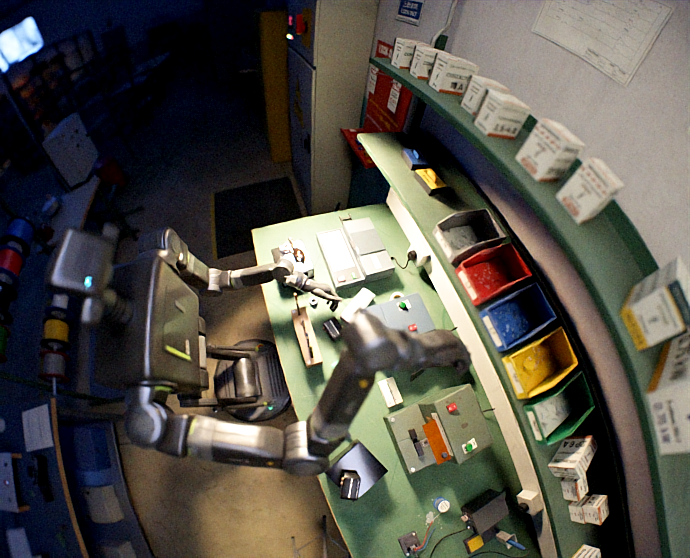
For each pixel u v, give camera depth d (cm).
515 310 54.9
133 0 271.6
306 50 103.4
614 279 26.9
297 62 125.1
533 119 44.2
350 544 58.6
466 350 42.4
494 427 82.4
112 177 211.8
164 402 43.0
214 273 85.4
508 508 65.1
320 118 131.5
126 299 38.3
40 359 125.9
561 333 47.7
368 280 105.2
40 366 123.0
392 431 74.4
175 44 479.4
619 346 22.4
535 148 32.9
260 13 122.6
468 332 88.1
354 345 33.2
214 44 314.1
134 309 40.3
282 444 43.1
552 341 50.6
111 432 107.1
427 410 72.8
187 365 51.1
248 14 286.2
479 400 87.6
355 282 102.2
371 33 92.1
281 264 83.3
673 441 11.7
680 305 14.1
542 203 32.0
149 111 311.0
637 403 18.6
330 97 121.2
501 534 53.8
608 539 23.5
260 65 180.2
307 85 119.2
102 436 100.9
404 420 76.2
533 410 41.7
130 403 34.2
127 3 268.5
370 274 100.5
